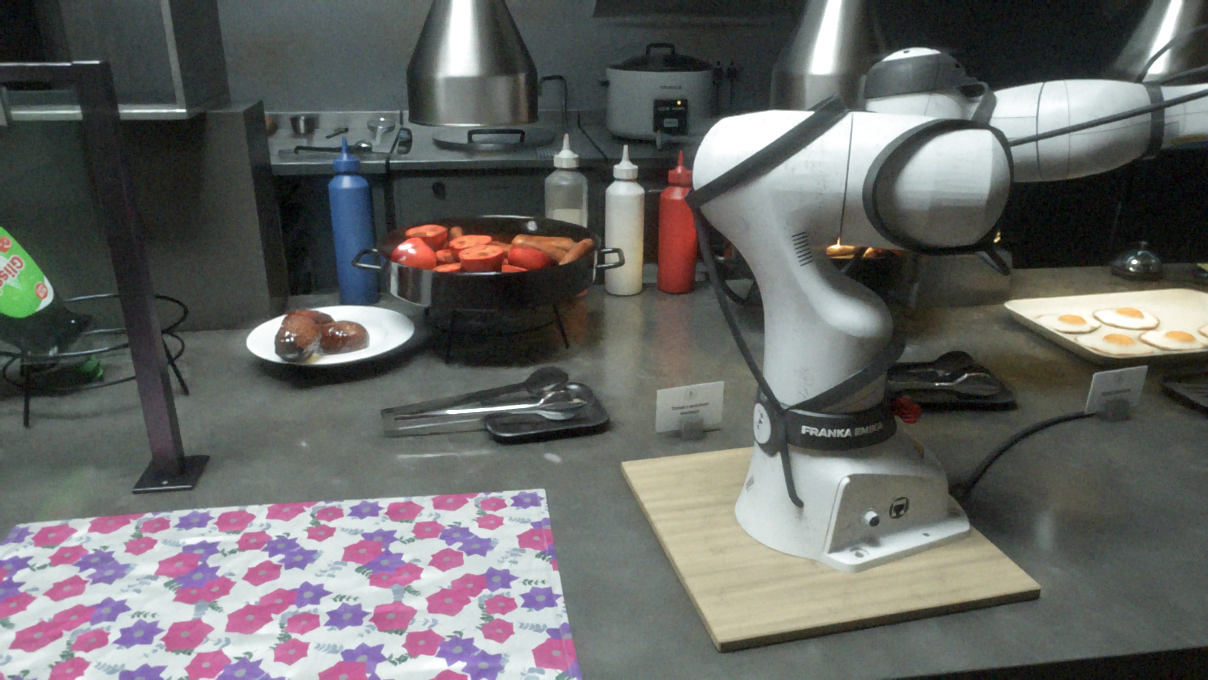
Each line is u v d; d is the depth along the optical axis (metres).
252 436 1.056
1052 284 1.639
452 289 1.178
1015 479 0.978
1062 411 1.139
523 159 2.922
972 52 3.829
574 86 3.640
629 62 3.192
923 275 1.346
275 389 1.180
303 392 1.172
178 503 0.918
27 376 1.063
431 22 1.137
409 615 0.756
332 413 1.115
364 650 0.715
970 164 0.689
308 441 1.046
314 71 3.475
